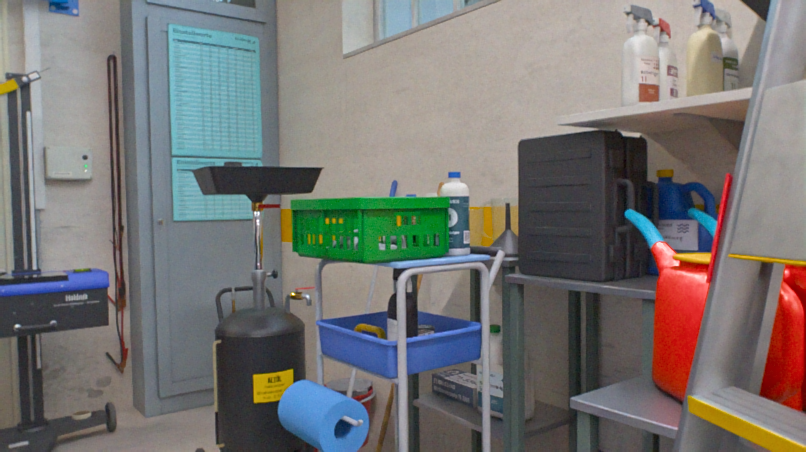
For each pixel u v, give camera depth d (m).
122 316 3.615
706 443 0.933
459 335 1.745
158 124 3.448
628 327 1.981
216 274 3.677
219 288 3.690
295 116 3.731
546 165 1.748
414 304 1.707
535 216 1.787
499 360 2.071
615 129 1.623
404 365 1.588
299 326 2.564
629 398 1.232
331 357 1.872
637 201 1.680
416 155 2.815
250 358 2.430
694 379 0.935
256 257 2.579
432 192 2.735
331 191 3.427
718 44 1.552
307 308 3.702
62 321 2.829
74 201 3.473
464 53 2.538
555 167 1.723
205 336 3.646
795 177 0.814
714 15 1.585
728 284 0.920
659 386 1.272
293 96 3.742
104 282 2.926
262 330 2.443
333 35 3.348
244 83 3.742
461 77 2.558
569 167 1.685
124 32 3.518
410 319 1.697
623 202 1.657
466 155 2.552
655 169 1.887
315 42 3.506
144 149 3.429
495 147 2.419
